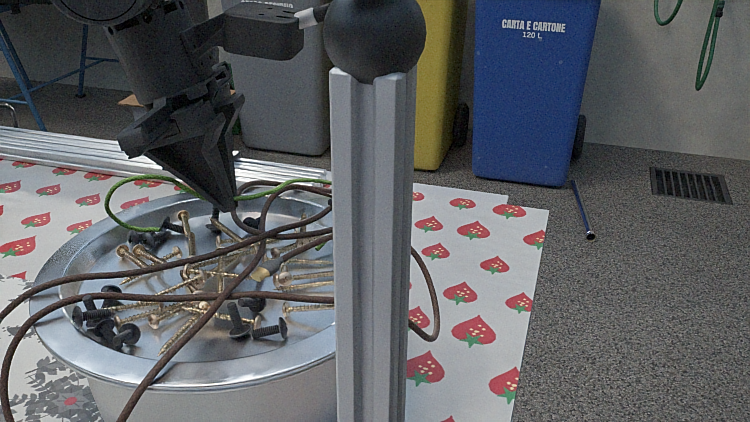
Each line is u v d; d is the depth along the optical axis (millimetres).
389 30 177
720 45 2956
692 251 2423
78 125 3444
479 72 2681
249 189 608
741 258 2385
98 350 414
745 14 2878
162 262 503
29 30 3935
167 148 510
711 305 2140
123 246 529
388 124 190
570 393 1794
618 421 1708
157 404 429
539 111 2688
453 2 2615
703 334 2014
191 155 511
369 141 199
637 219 2626
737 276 2285
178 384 390
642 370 1874
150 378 388
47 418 513
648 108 3154
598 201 2756
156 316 466
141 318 457
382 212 202
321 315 469
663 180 2937
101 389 453
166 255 523
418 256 535
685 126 3142
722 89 3030
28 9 3875
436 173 2977
